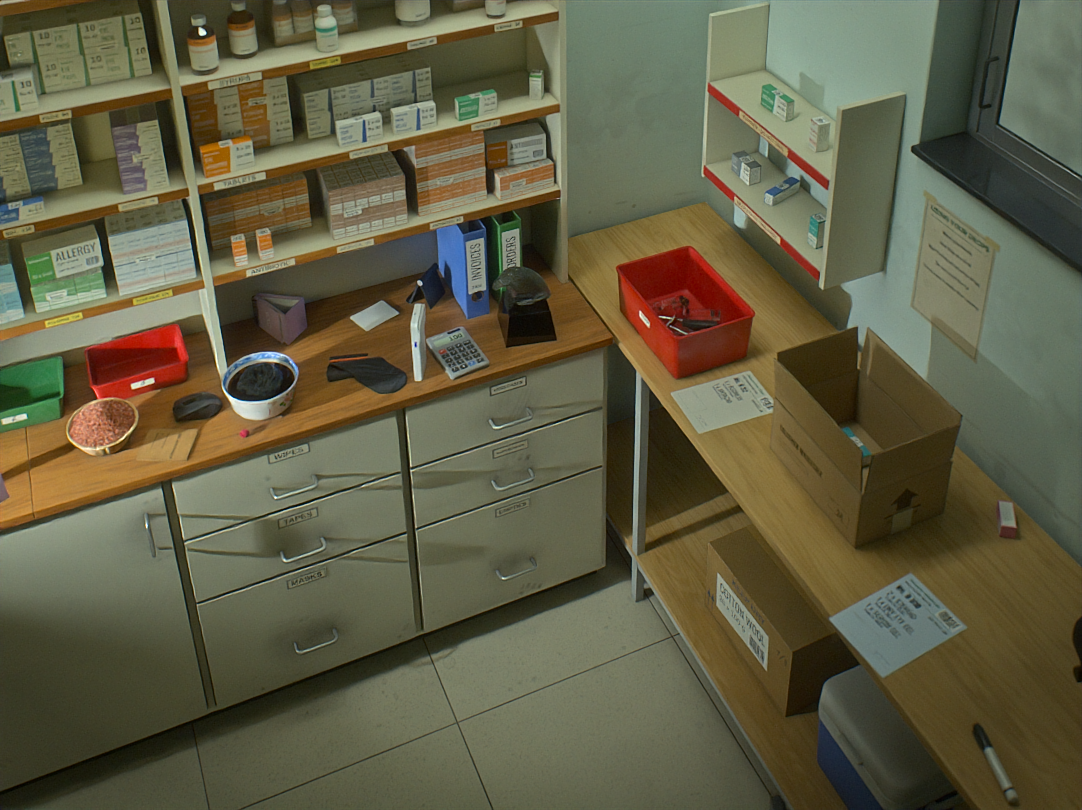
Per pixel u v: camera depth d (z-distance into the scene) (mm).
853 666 2861
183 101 2751
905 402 2521
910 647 2203
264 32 2740
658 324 2857
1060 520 2413
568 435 3046
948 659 2181
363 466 2823
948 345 2635
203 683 2927
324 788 2881
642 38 3220
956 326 2597
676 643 3207
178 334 2903
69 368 2898
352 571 2943
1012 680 2142
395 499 2904
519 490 3056
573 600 3333
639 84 3278
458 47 2974
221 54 2645
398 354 2914
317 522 2837
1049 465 2412
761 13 3031
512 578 3123
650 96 3309
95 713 2806
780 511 2491
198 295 2968
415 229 2894
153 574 2709
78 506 2546
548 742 2970
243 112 2705
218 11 2698
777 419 2590
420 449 2871
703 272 3050
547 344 2933
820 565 2370
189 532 2702
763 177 3100
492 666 3159
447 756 2944
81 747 2831
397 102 2843
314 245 2830
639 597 3317
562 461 3075
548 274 3181
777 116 2891
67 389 2833
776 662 2804
